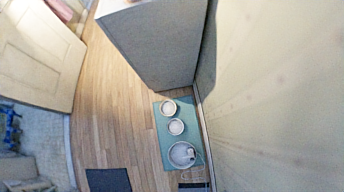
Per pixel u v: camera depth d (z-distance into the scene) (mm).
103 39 1279
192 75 824
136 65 587
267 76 175
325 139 67
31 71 588
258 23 160
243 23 202
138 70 637
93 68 1174
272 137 174
